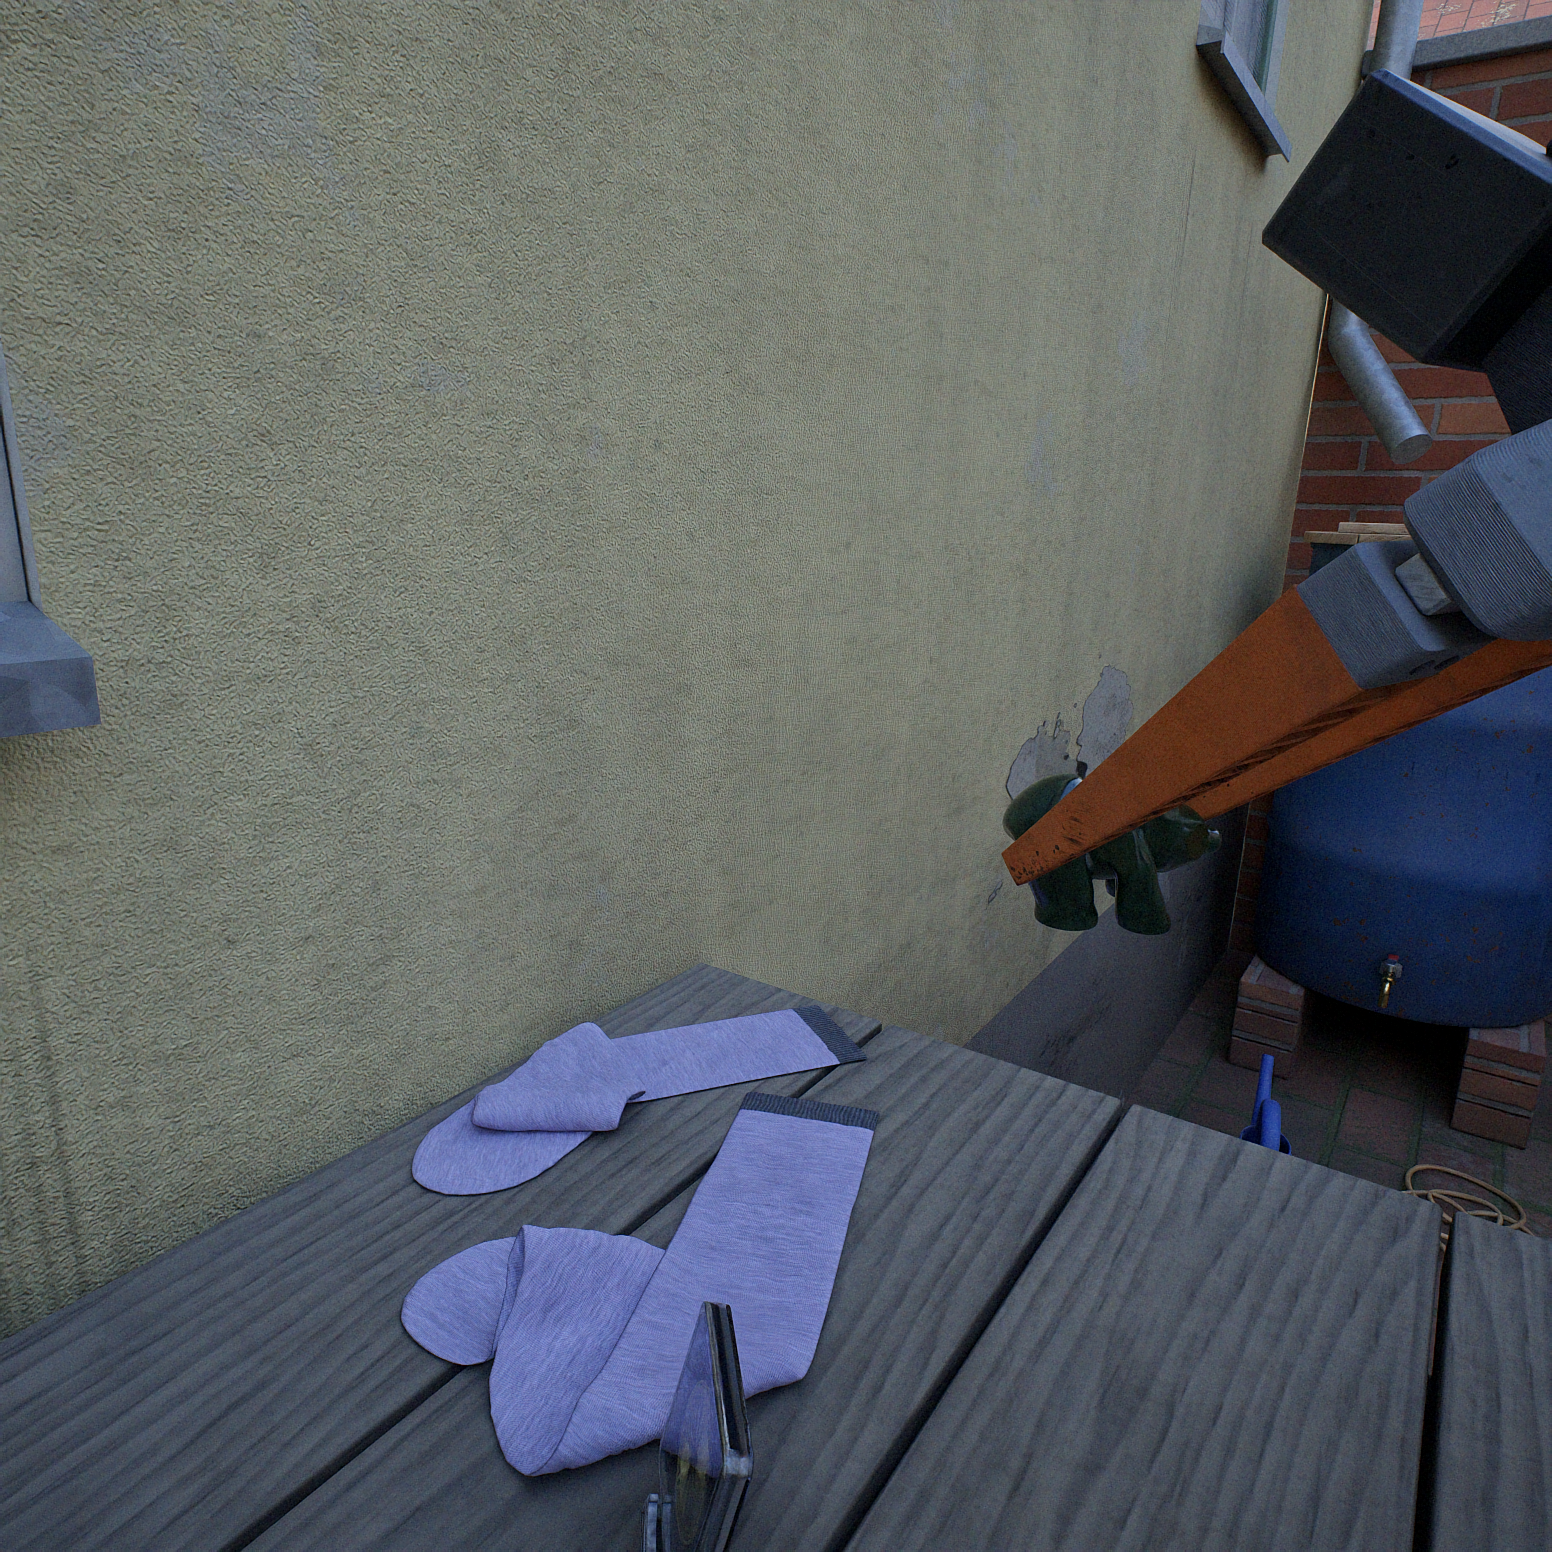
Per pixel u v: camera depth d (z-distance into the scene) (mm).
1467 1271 441
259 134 419
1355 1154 1935
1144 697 1689
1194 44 1347
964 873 1173
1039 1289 422
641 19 574
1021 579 1167
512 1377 368
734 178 658
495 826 582
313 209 442
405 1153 496
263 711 460
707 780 740
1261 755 224
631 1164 493
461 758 555
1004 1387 374
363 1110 540
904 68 798
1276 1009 2162
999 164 955
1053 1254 442
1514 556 168
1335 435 2474
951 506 991
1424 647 177
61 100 364
